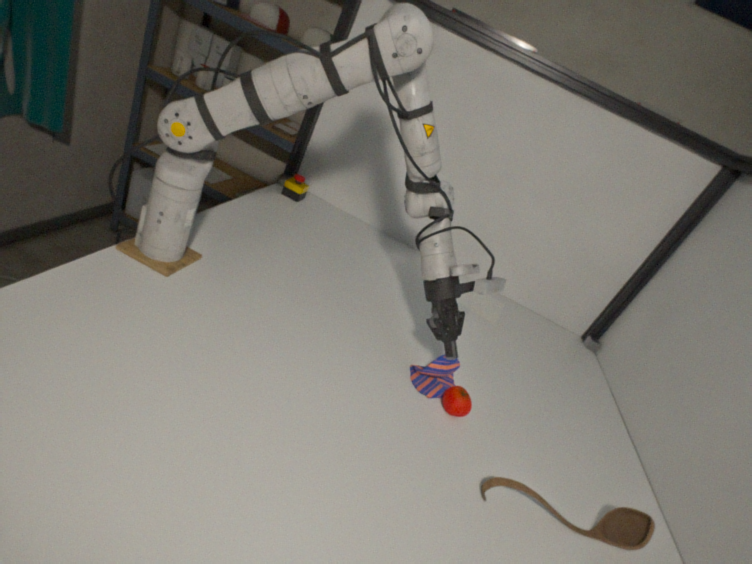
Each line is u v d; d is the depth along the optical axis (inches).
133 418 24.84
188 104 30.81
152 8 75.31
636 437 45.84
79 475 21.26
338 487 26.70
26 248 79.61
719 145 51.24
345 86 29.86
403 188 63.69
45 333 27.04
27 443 21.48
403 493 28.35
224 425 26.94
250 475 24.95
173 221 35.45
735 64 71.73
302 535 23.37
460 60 56.00
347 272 50.76
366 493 27.18
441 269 35.74
